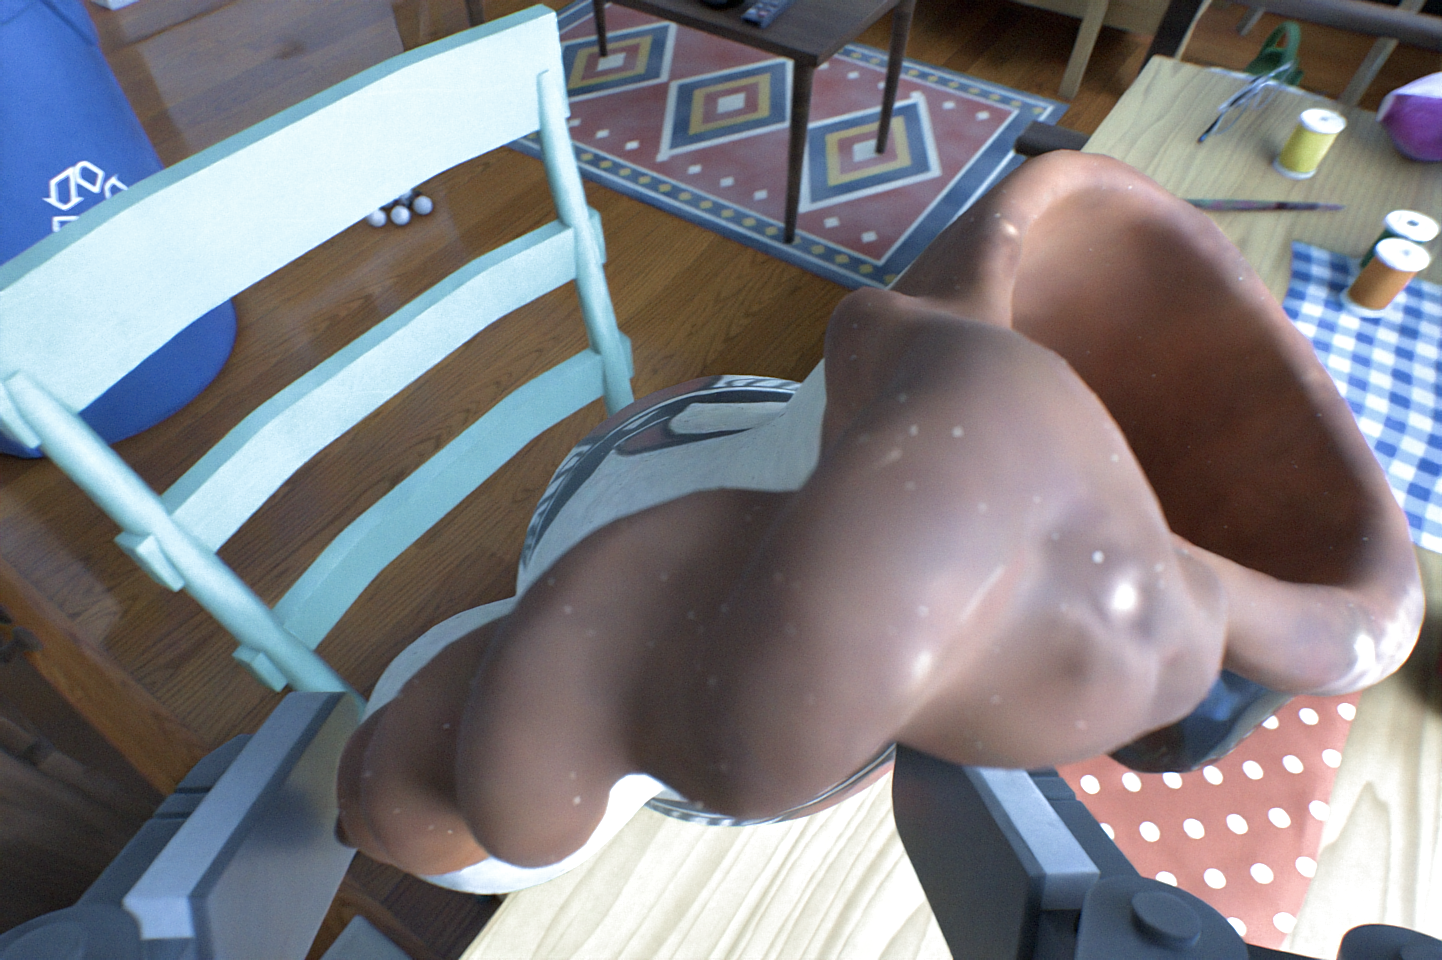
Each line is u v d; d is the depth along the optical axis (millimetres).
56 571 1351
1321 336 583
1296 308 601
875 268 1795
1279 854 376
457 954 1010
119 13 2599
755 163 2048
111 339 425
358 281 1792
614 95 2255
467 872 79
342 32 2507
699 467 94
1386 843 380
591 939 360
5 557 1368
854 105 2212
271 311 1735
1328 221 667
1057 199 65
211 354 1587
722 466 92
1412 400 546
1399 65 2324
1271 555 69
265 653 555
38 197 1209
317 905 94
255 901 79
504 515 1410
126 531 463
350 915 1038
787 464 71
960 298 52
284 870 85
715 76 2314
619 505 97
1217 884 369
